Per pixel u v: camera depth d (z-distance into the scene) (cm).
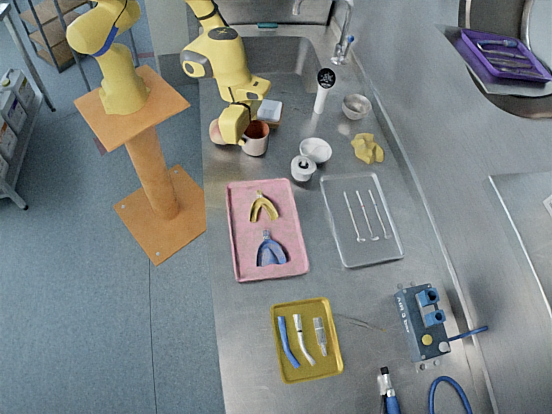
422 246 88.2
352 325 75.6
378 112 110.4
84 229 174.7
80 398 130.1
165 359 145.6
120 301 157.1
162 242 175.0
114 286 160.6
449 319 77.9
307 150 100.9
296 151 100.9
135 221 179.5
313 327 74.4
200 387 140.9
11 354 134.1
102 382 135.7
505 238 61.8
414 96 90.1
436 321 67.9
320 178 94.4
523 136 54.5
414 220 92.4
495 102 58.0
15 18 290.3
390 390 65.9
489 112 62.6
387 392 65.9
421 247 88.0
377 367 70.8
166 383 139.9
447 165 79.7
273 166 97.1
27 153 197.4
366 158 100.4
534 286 33.4
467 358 72.5
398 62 95.4
